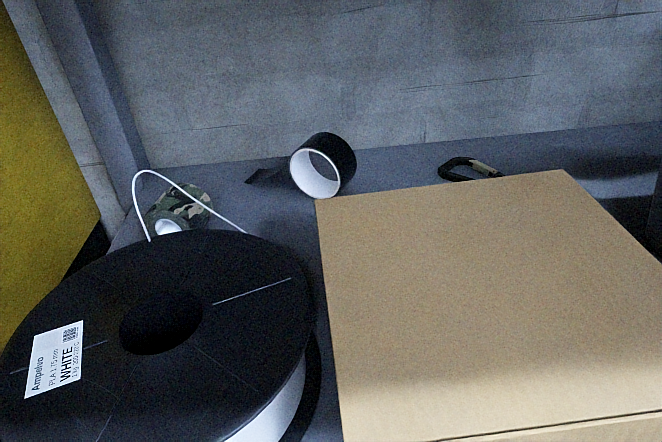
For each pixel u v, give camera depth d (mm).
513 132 646
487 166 532
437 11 549
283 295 312
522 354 244
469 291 283
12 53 532
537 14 555
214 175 587
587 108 629
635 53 587
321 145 485
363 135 639
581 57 588
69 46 484
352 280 300
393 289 290
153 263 351
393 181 539
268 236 474
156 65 573
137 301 318
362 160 586
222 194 548
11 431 246
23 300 512
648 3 553
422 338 258
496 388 229
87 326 304
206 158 651
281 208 513
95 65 497
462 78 598
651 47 584
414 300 281
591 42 578
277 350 275
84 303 322
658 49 586
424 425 217
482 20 557
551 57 587
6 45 523
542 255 304
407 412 223
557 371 234
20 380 273
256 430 269
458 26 560
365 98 608
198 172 597
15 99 529
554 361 239
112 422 246
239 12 542
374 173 557
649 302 264
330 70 585
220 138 635
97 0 528
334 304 284
